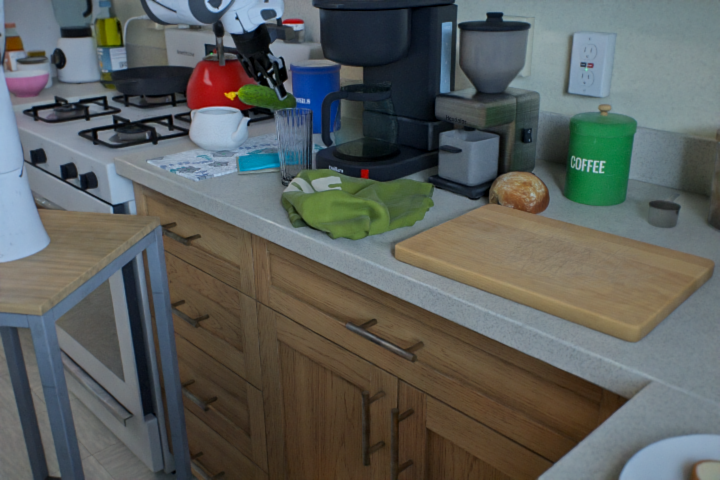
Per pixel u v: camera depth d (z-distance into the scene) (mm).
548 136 1463
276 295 1278
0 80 1065
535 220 1092
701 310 860
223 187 1337
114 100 2186
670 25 1247
